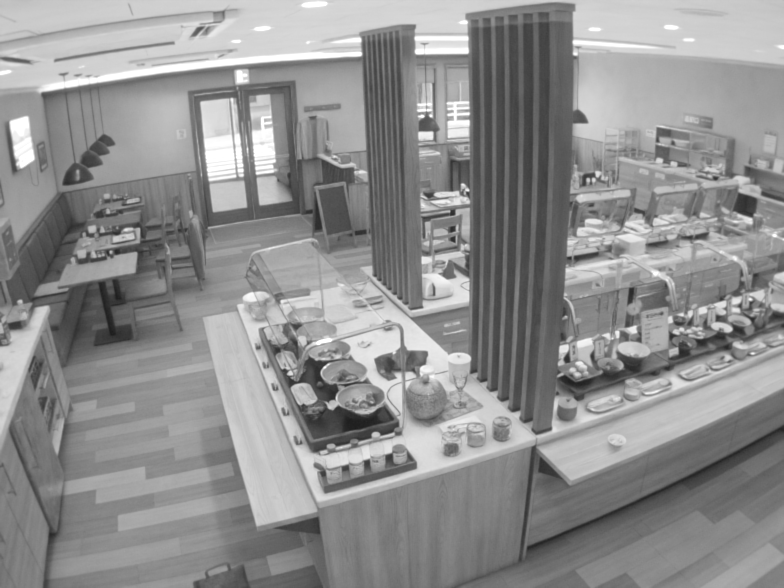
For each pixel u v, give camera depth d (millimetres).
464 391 2975
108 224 7007
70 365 5090
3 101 5450
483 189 2674
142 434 4076
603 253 4736
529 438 2582
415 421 2757
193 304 6341
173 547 3046
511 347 2776
